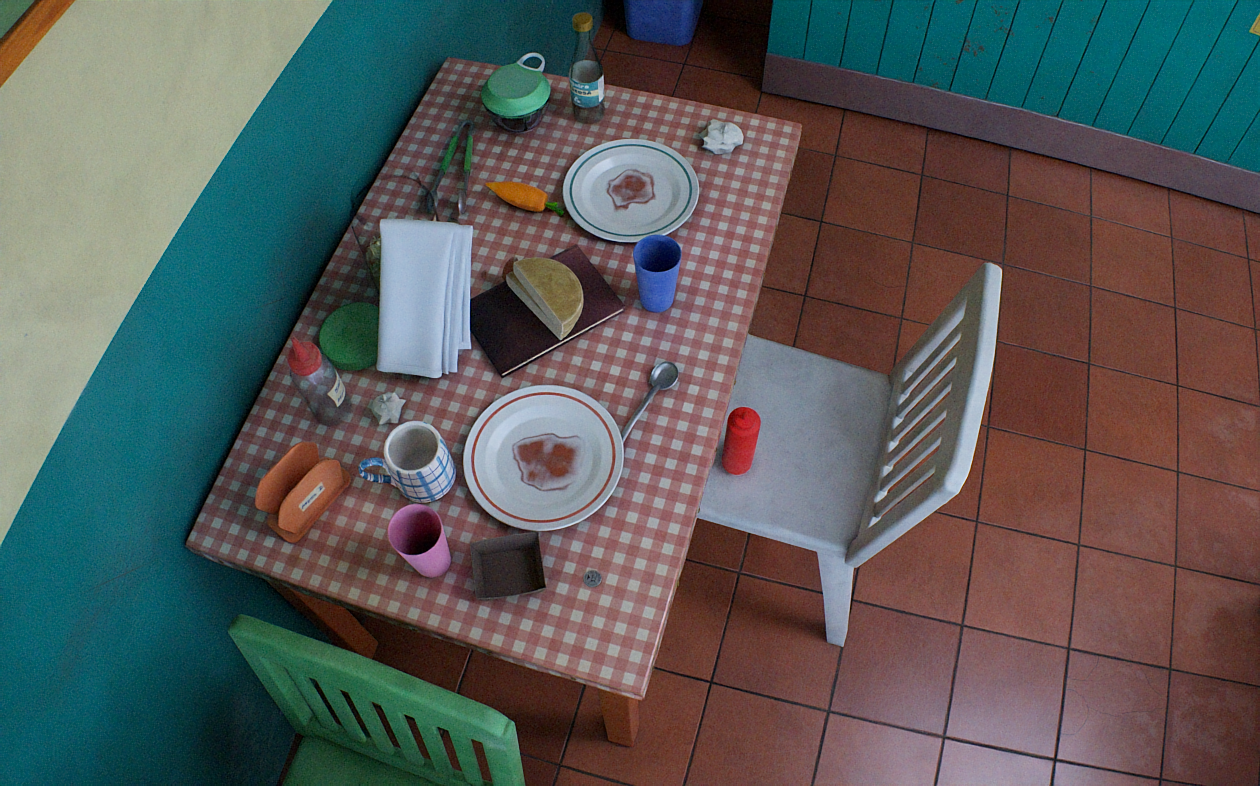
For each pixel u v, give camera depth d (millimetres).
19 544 1011
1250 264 2494
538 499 1377
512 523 1343
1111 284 2463
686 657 1998
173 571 1359
